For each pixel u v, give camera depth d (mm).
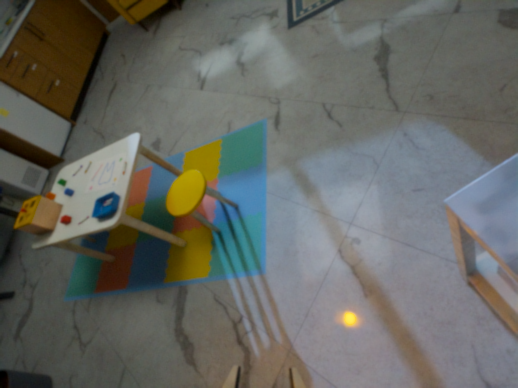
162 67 3127
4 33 3618
